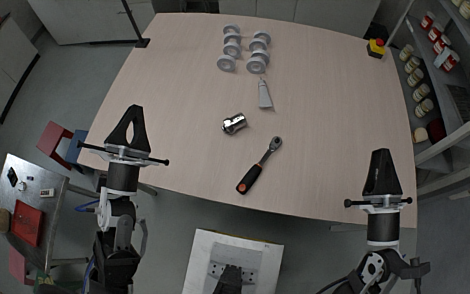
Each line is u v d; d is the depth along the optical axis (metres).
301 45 0.851
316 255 1.168
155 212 1.312
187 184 0.635
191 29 0.918
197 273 0.756
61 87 1.815
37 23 2.233
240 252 0.778
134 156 0.351
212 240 0.809
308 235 1.221
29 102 1.786
